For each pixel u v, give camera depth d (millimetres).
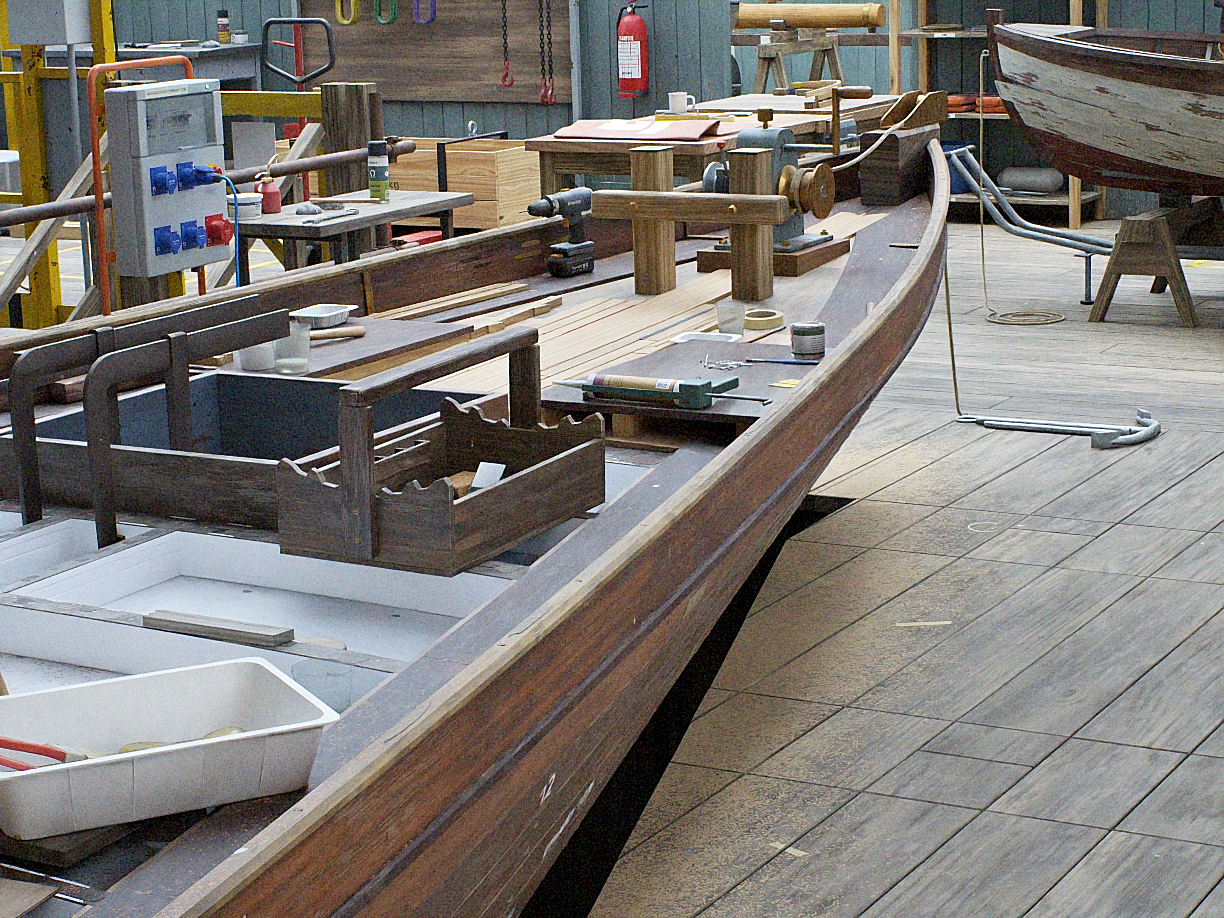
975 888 4526
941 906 4452
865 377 5612
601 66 14501
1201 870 4573
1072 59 10056
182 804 3291
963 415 8517
